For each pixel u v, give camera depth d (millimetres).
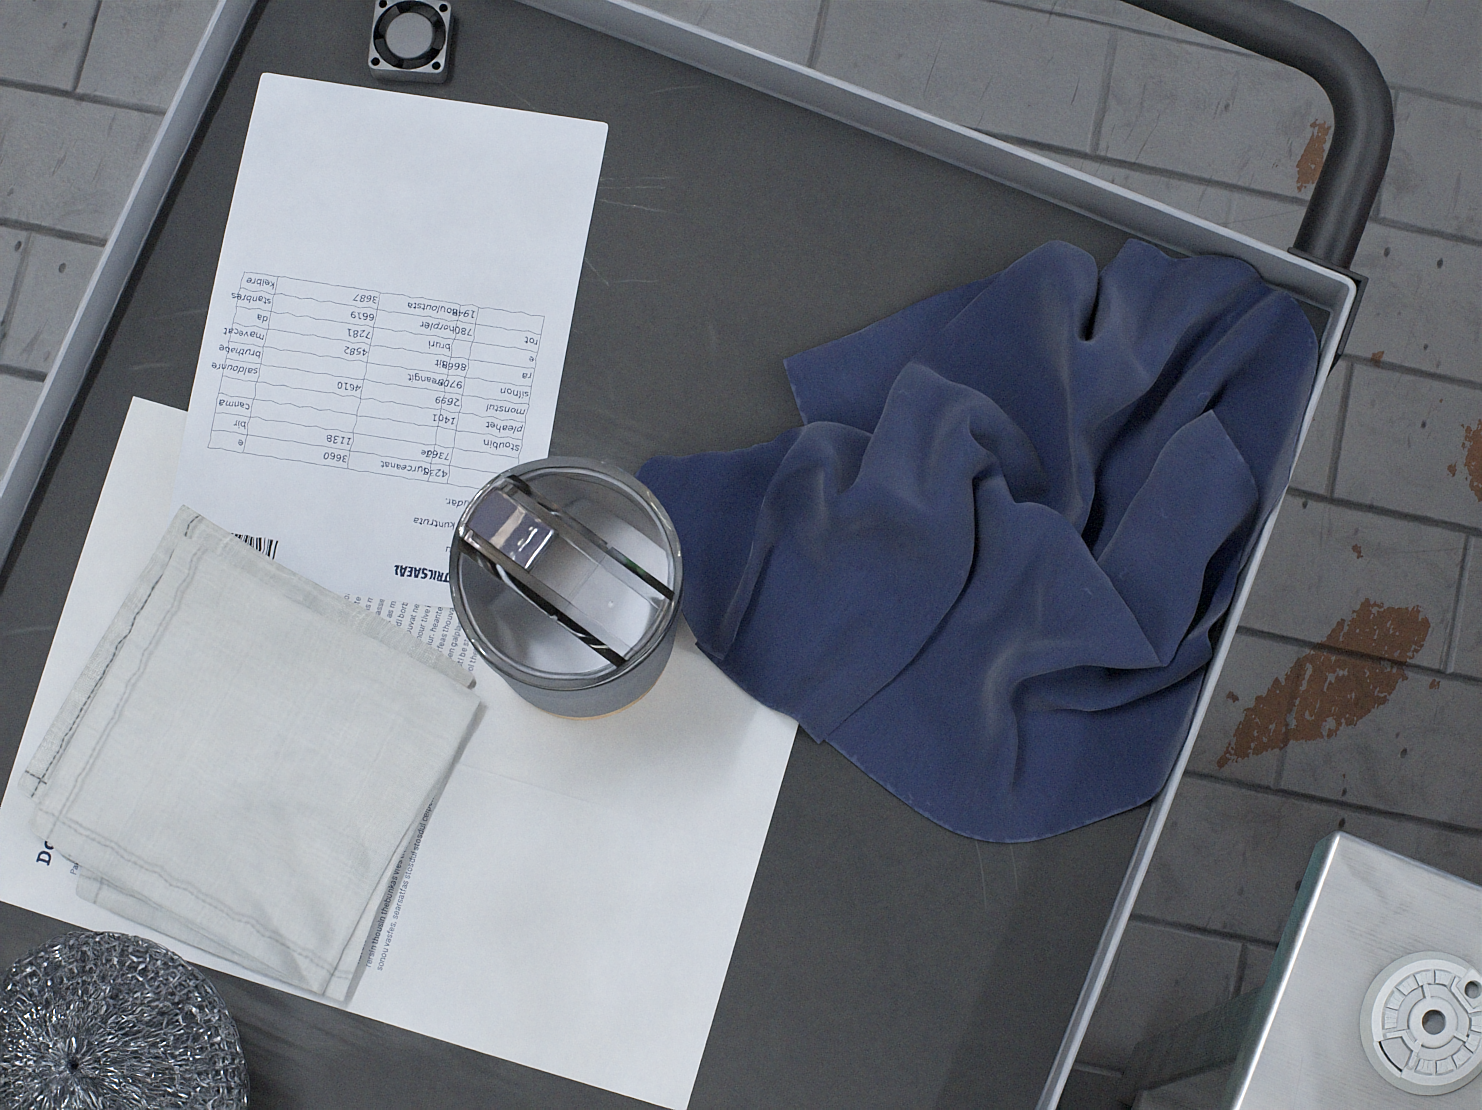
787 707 1249
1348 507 2114
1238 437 1280
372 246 1301
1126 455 1279
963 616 1264
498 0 1323
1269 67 2177
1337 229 1267
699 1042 1235
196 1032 1161
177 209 1307
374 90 1315
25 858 1252
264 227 1303
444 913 1246
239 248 1302
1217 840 2070
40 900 1249
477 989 1240
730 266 1299
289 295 1298
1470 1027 1195
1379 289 2144
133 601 1270
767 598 1269
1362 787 2076
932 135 1289
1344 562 2106
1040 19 2185
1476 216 2154
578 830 1252
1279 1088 1200
